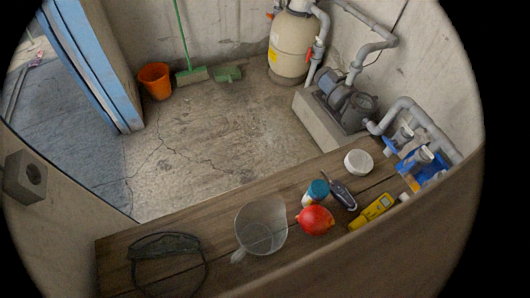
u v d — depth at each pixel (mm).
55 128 1773
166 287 439
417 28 1125
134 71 1897
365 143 635
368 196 545
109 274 448
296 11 1520
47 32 933
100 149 1646
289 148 1636
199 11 1706
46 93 2037
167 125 1767
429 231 100
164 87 1816
